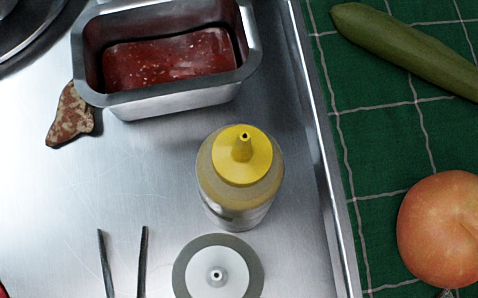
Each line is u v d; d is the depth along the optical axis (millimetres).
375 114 408
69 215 534
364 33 388
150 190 542
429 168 398
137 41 536
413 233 328
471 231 311
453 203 316
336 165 398
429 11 434
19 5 593
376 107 410
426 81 410
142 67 525
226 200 383
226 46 531
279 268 525
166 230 532
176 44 539
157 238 530
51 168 546
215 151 362
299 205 542
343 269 380
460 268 311
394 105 411
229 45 532
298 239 533
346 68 418
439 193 324
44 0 595
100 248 509
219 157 361
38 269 519
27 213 533
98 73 526
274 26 593
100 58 538
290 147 557
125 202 539
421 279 343
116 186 543
